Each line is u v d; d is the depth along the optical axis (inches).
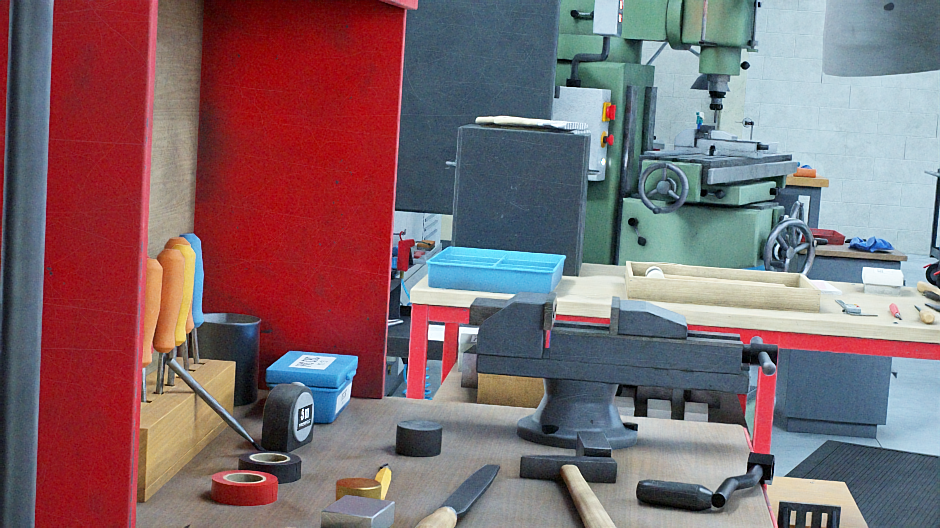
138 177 40.11
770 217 244.94
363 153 83.50
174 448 66.54
